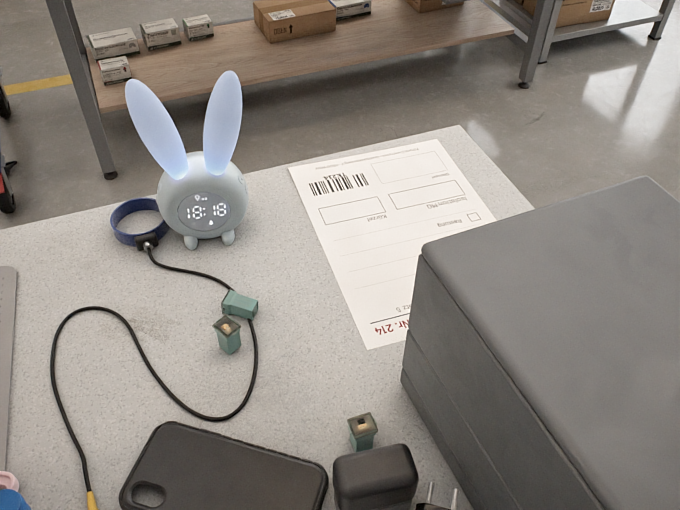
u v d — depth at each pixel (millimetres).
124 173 2183
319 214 743
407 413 562
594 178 2178
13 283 662
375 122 2406
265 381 584
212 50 2382
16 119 2407
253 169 2203
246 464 514
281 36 2417
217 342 614
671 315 403
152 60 2328
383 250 703
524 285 420
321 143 2311
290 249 703
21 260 689
